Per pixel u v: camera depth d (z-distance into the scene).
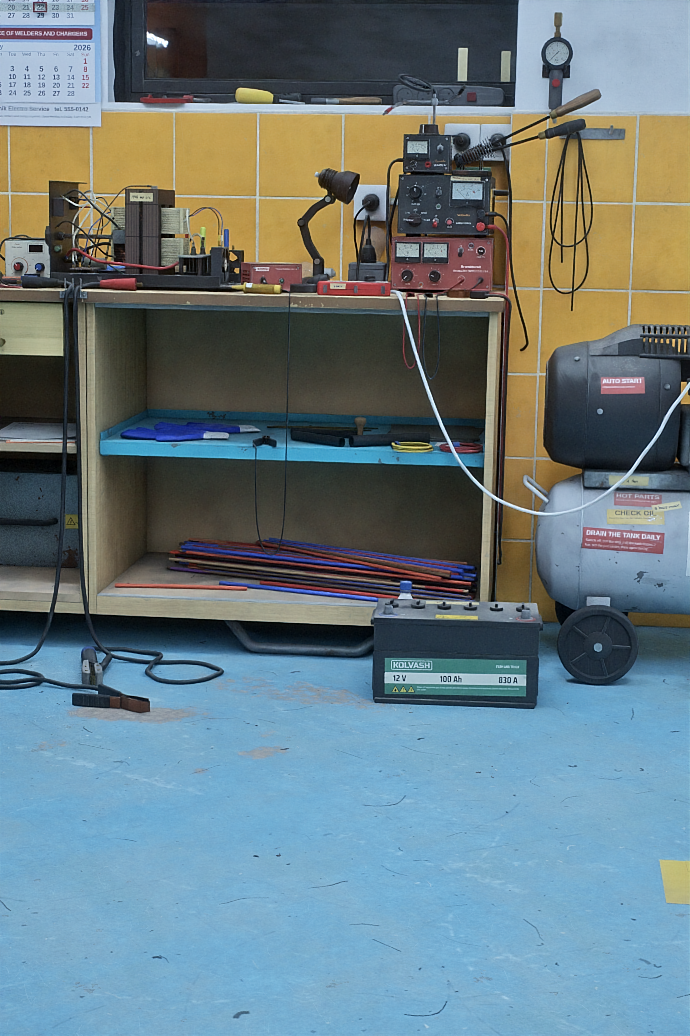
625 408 3.545
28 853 2.597
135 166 4.161
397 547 4.194
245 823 2.741
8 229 4.222
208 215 4.163
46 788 2.890
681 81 3.900
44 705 3.375
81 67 4.129
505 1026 2.068
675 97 3.908
